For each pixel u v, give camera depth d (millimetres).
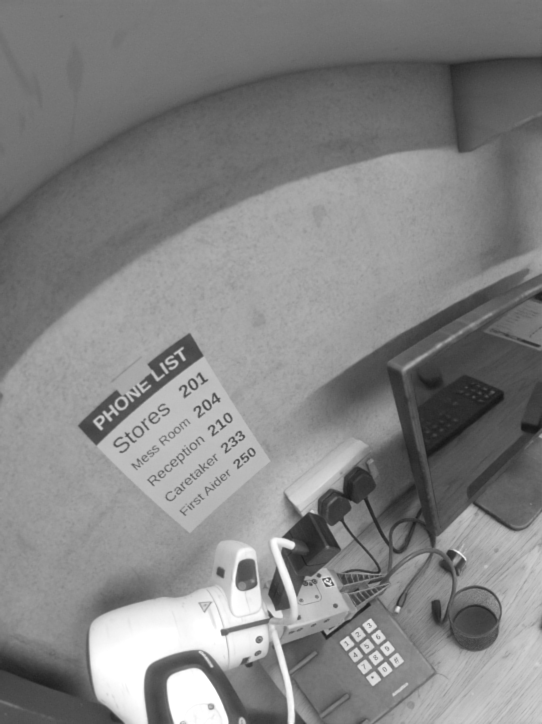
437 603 644
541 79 206
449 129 322
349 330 452
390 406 605
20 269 116
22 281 126
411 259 444
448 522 608
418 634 632
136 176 150
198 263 260
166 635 265
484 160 394
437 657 609
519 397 543
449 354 366
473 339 380
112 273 200
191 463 385
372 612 604
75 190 111
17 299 132
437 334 360
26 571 258
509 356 454
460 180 398
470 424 482
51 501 261
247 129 188
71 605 327
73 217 130
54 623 312
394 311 486
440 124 309
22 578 256
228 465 429
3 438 185
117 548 356
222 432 396
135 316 244
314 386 466
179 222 217
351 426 565
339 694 557
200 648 286
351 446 557
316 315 401
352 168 295
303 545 306
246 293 319
